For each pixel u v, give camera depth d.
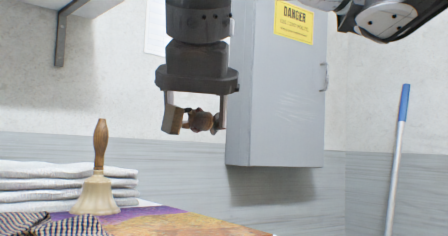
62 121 1.018
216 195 1.311
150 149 1.167
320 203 1.639
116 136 1.104
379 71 1.668
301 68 1.408
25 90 0.969
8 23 0.953
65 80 1.027
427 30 1.532
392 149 1.595
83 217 0.506
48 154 0.995
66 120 1.024
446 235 1.418
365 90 1.710
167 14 0.524
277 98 1.328
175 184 1.215
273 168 1.480
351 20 0.541
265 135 1.287
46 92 0.998
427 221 1.471
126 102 1.126
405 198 1.539
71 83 1.036
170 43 0.560
